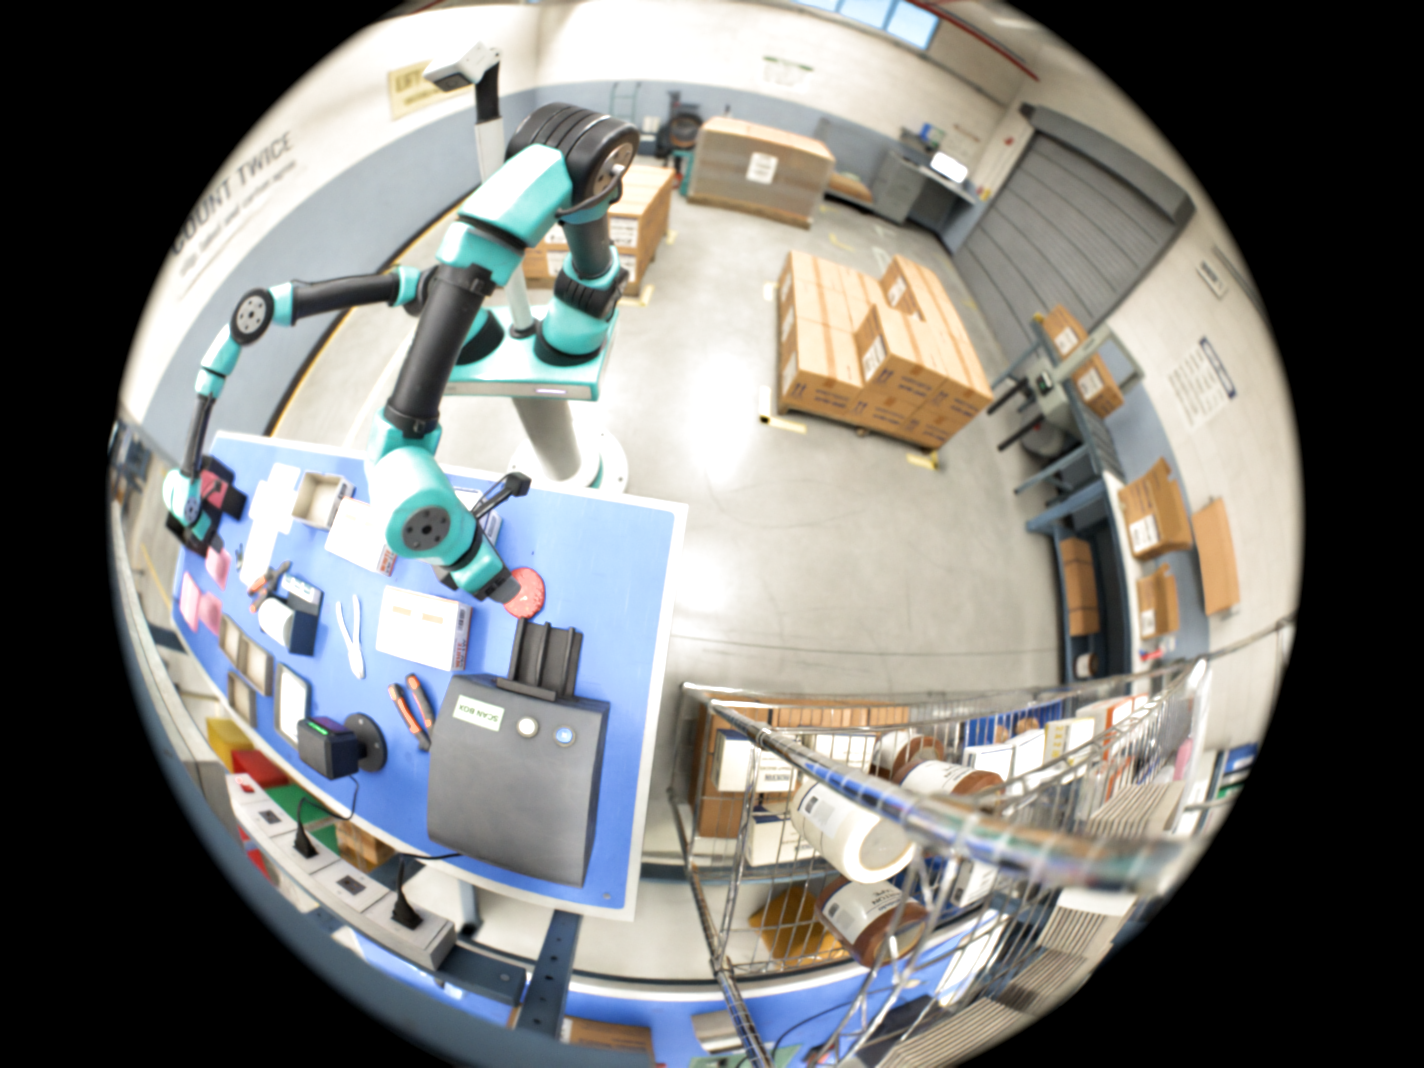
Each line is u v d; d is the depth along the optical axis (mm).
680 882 828
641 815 451
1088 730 398
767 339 2098
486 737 334
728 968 263
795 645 1482
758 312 2189
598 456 1488
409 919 138
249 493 456
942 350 1474
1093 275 1425
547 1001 128
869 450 1914
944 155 2515
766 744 389
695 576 1522
